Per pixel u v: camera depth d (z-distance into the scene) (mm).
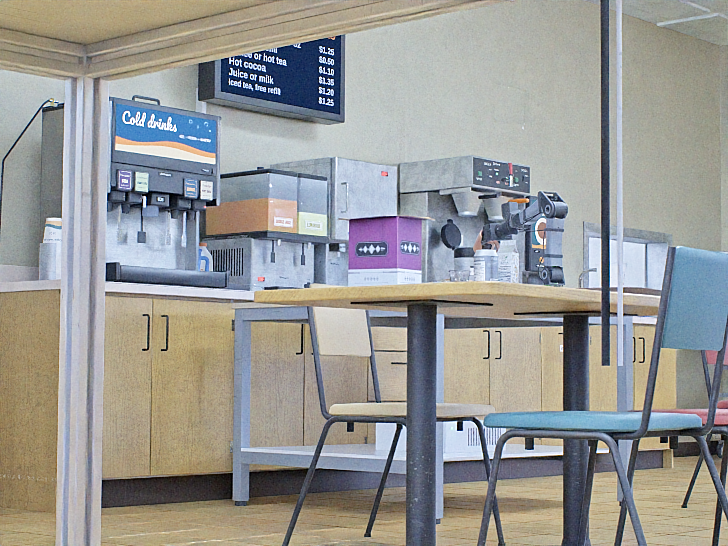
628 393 6503
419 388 3882
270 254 7263
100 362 1583
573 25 9982
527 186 8575
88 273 1576
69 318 1582
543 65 9713
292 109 7742
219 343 6571
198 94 7425
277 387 6819
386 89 8577
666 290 3376
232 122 7692
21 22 1488
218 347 6566
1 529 5284
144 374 6258
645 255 10889
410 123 8720
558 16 9858
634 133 10480
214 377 6542
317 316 4827
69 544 1556
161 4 1412
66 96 1600
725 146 11330
